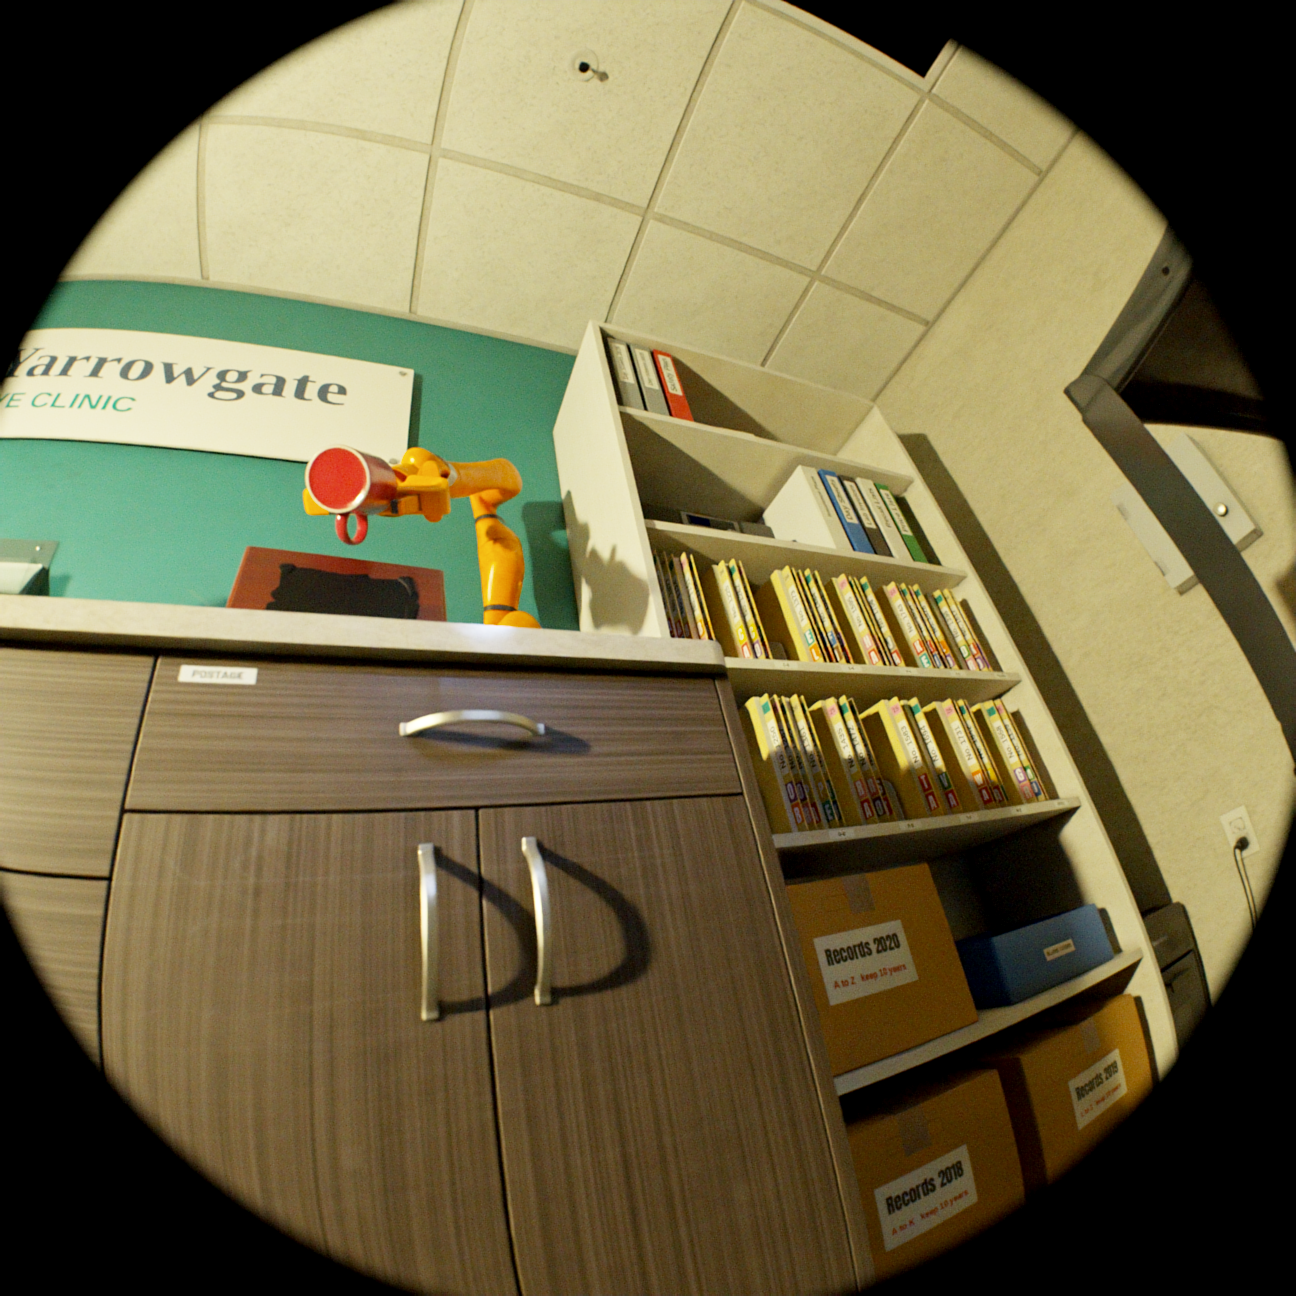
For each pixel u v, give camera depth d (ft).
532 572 4.594
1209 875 3.888
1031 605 5.572
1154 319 1.613
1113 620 4.820
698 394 5.417
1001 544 5.906
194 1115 1.012
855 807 3.227
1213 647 4.039
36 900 1.085
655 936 1.591
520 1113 1.255
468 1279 1.021
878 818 3.197
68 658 1.385
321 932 1.310
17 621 1.311
